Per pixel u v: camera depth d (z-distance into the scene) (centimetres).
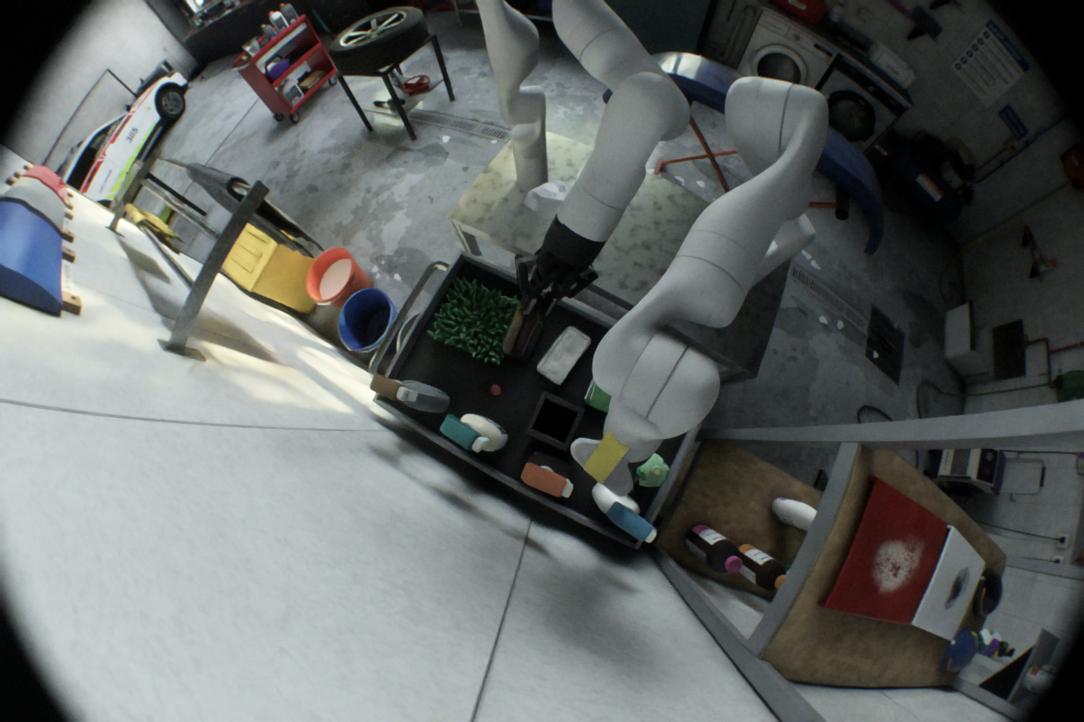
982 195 112.5
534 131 68.0
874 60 97.0
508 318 76.1
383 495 41.9
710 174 180.0
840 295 165.0
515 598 33.9
